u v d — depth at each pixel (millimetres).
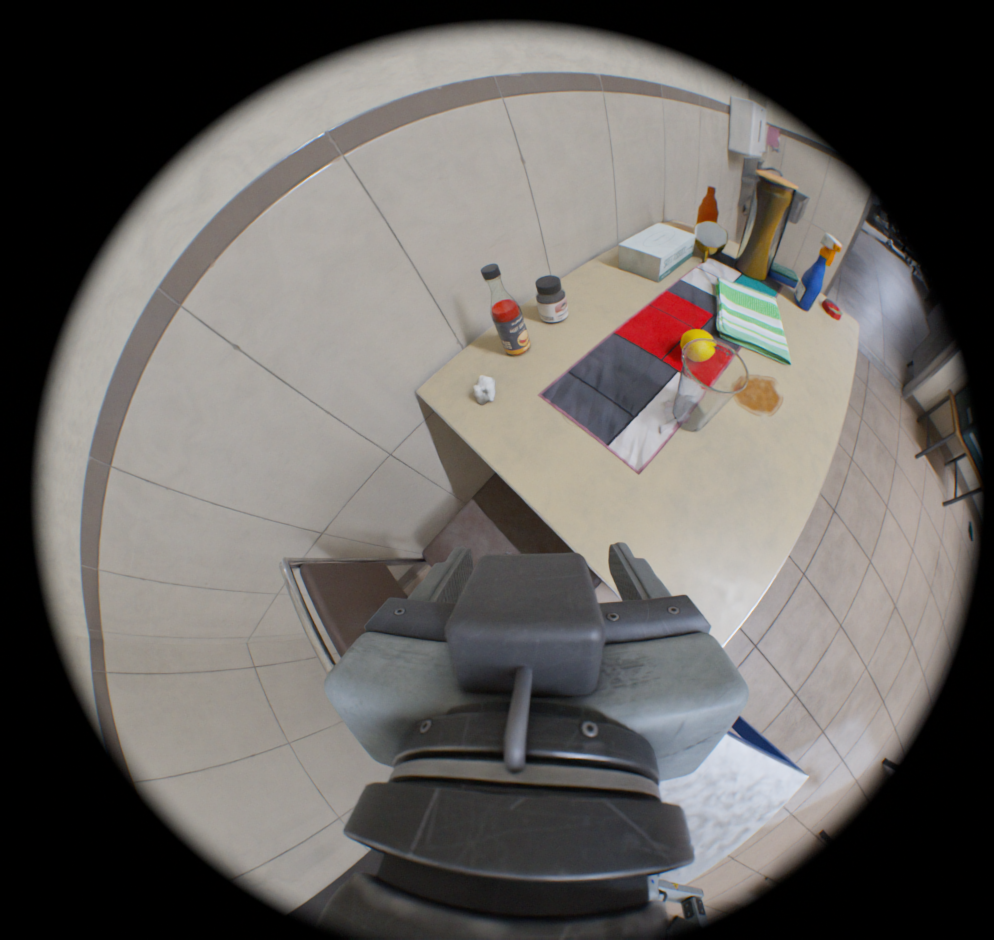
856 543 658
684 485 356
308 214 191
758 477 322
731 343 389
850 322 292
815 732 461
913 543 447
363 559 556
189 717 275
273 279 228
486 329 569
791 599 744
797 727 523
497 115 177
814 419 303
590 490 394
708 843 163
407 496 813
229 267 168
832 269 614
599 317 485
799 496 290
